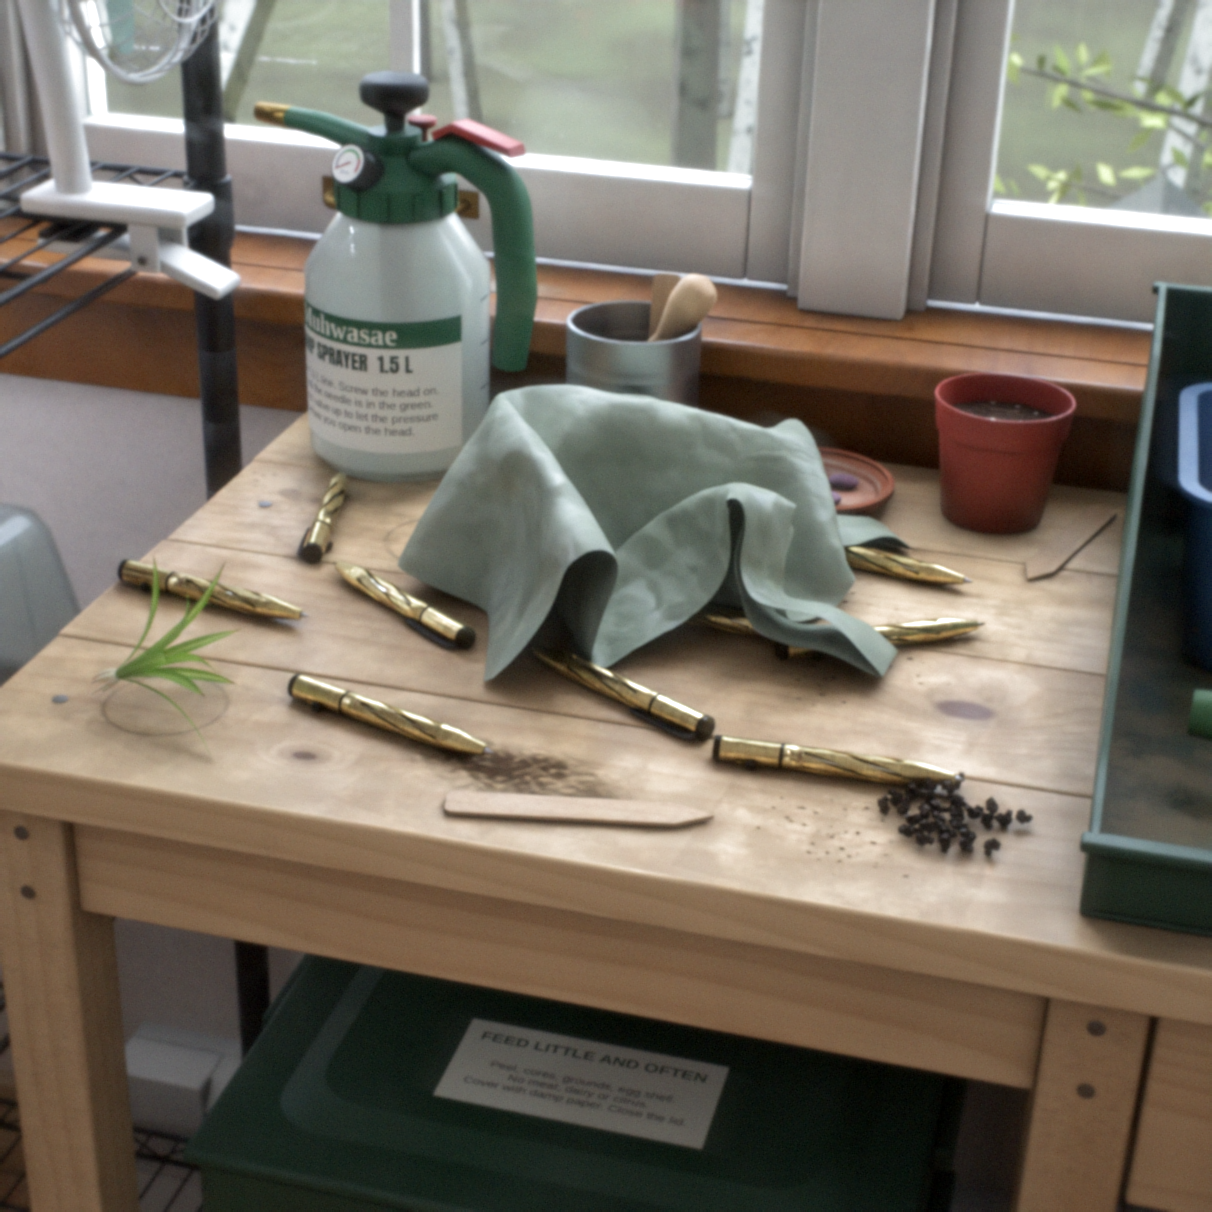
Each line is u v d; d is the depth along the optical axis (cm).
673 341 126.6
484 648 111.8
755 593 110.0
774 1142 111.6
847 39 131.8
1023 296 140.5
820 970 95.7
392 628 113.5
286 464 133.8
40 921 105.7
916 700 108.0
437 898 99.7
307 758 101.1
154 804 98.5
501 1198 108.3
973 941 90.0
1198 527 107.0
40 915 105.6
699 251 145.0
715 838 95.8
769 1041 119.2
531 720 105.0
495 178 122.4
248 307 141.9
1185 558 113.2
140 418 153.8
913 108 132.6
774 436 118.9
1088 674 111.2
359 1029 119.1
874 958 91.7
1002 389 129.9
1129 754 102.9
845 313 139.5
